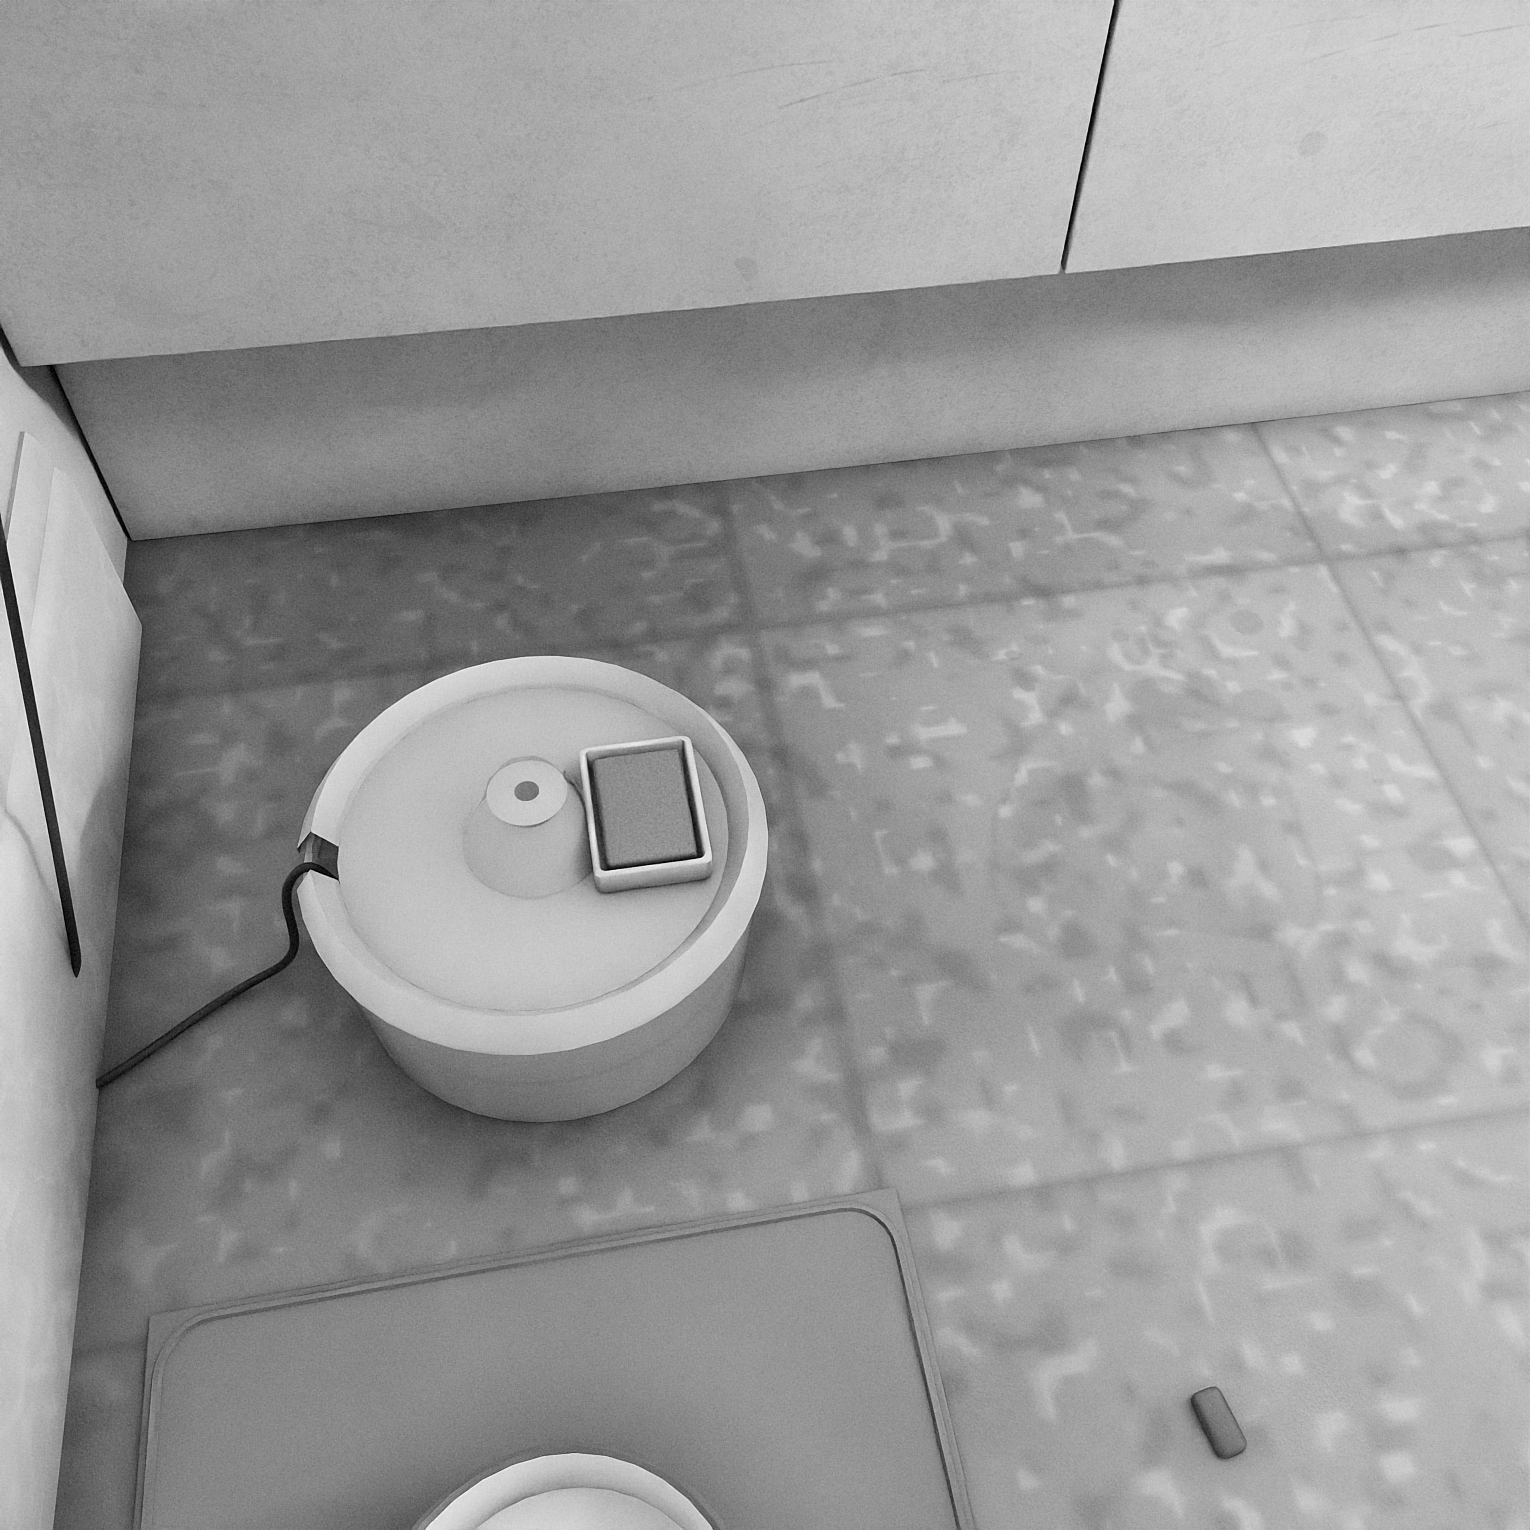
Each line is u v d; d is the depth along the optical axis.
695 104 0.658
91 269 0.671
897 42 0.652
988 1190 0.638
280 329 0.710
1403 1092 0.669
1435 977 0.704
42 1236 0.578
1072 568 0.855
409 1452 0.571
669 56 0.639
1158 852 0.742
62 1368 0.582
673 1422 0.579
